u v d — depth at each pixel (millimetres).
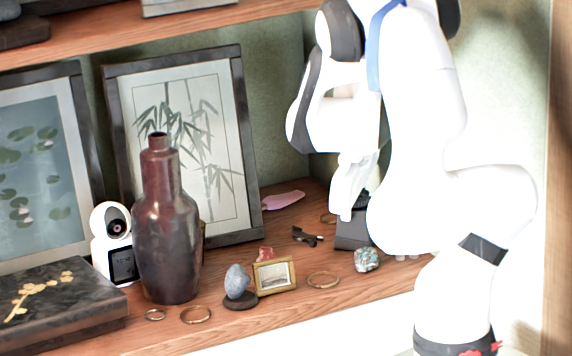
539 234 2492
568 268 2440
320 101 2540
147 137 2611
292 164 3202
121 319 2633
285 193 3117
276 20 3046
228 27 3005
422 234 2093
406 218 2083
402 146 2128
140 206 2649
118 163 2818
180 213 2629
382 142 2620
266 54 3067
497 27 2447
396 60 2130
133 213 2655
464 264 2169
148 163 2603
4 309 2592
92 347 2589
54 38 2560
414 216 2084
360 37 2203
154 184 2618
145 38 2595
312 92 2510
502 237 2137
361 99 2610
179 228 2634
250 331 2659
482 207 2108
